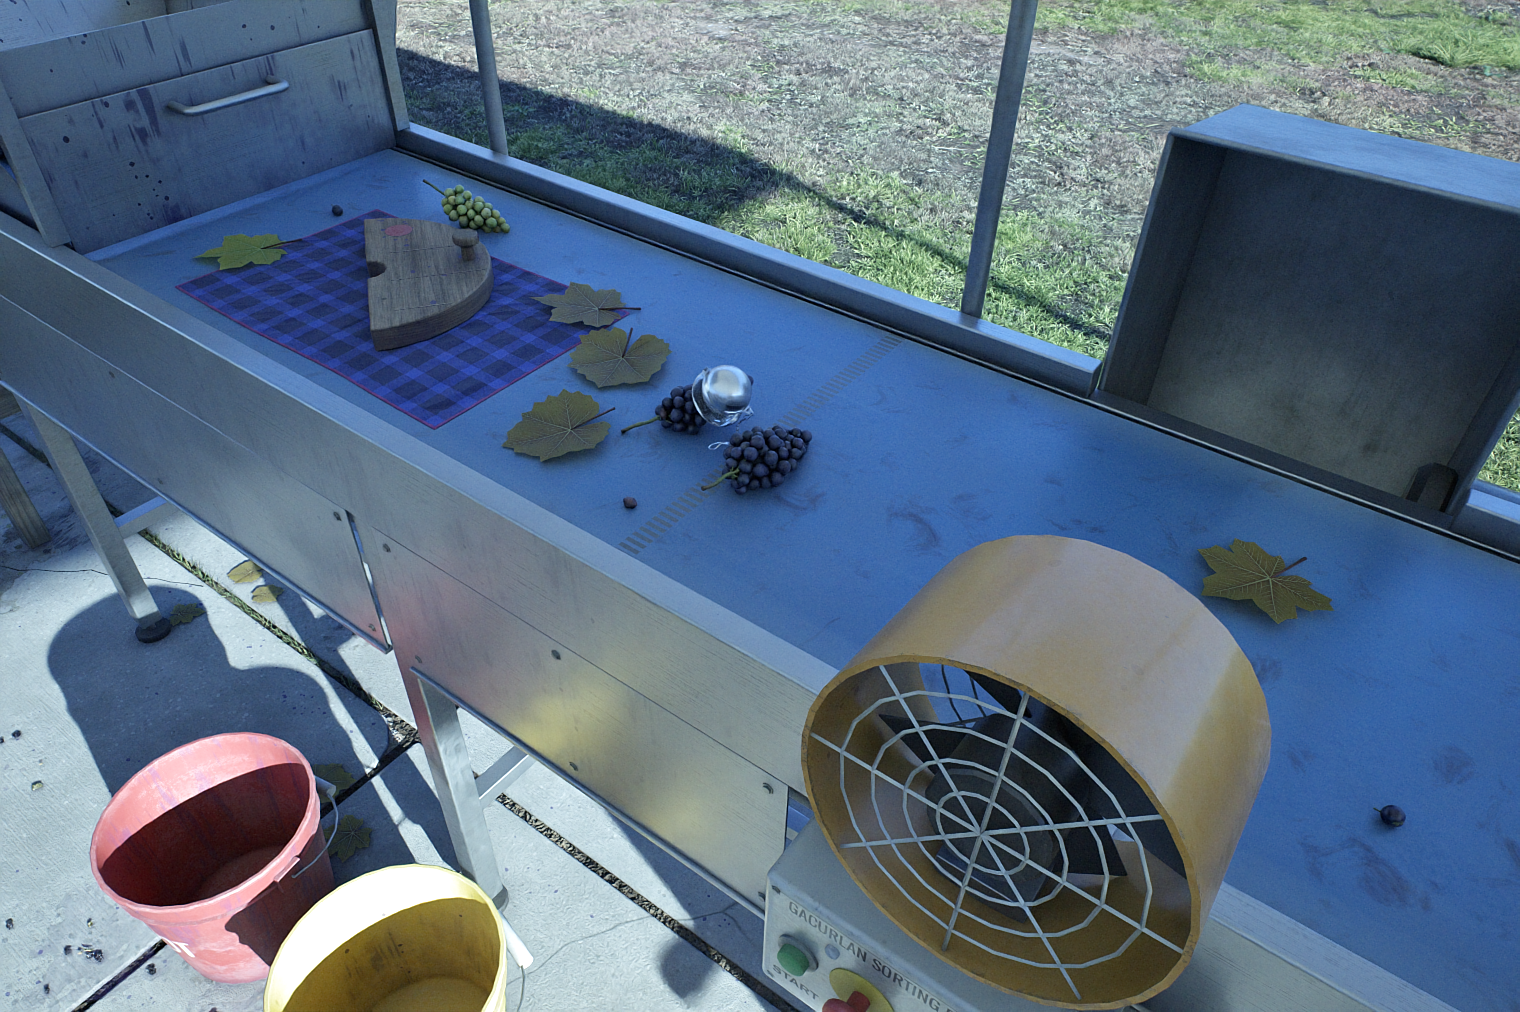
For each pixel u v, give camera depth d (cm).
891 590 88.3
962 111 451.7
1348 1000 59.4
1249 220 120.8
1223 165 119.4
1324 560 92.7
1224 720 50.0
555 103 447.7
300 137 147.5
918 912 60.2
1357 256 115.9
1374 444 125.5
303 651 203.3
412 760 183.7
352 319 121.0
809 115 444.3
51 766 180.8
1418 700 80.4
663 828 103.5
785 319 123.7
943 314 119.1
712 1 583.5
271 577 218.5
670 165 396.4
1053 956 53.3
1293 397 128.4
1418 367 118.1
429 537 100.9
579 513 95.1
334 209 142.0
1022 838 51.0
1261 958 61.9
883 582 89.1
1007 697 57.4
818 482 99.6
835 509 96.5
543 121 429.9
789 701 78.0
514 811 176.7
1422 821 71.9
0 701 191.5
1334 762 75.6
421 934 146.5
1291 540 94.7
